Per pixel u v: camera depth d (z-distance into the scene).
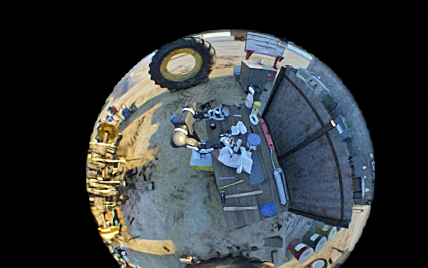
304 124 0.826
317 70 1.117
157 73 1.096
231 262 1.199
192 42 0.590
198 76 1.770
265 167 0.917
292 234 1.591
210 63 1.420
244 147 0.942
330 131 0.513
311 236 1.358
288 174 1.452
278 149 1.551
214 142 0.699
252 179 0.893
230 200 0.865
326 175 0.691
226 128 0.971
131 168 1.620
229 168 0.908
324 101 1.482
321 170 0.748
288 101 0.902
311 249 1.035
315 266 1.125
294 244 1.416
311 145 0.827
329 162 0.630
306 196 1.048
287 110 1.019
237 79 2.143
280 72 0.656
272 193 0.880
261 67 1.266
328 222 0.579
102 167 0.792
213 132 0.961
